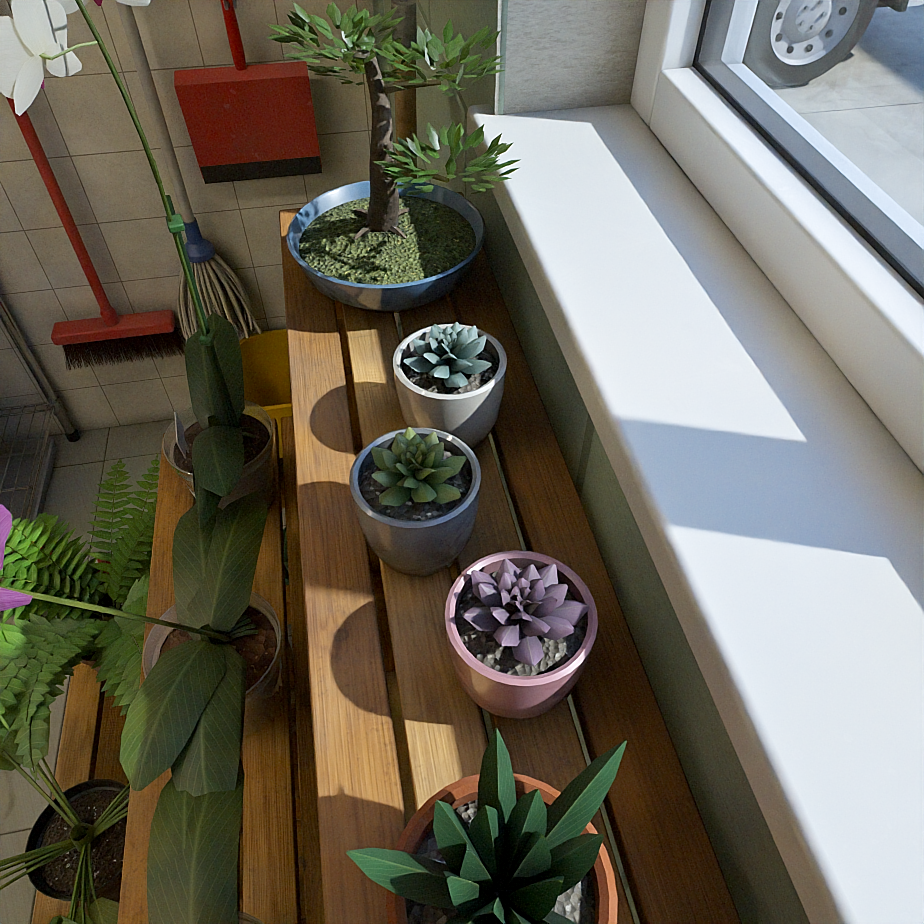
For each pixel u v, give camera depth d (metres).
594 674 0.445
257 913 0.623
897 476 0.391
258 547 0.709
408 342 0.538
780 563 0.355
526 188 0.584
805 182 0.492
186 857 0.530
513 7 0.606
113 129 1.483
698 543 0.362
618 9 0.623
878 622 0.334
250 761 0.705
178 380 1.971
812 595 0.343
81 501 1.874
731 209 0.535
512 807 0.301
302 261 0.628
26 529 1.004
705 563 0.354
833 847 0.273
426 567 0.467
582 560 0.498
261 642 0.682
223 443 0.753
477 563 0.412
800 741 0.299
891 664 0.321
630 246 0.531
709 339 0.464
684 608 0.353
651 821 0.391
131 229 1.642
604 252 0.526
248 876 0.641
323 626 0.465
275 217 1.687
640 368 0.446
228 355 0.863
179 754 0.580
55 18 0.527
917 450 0.390
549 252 0.526
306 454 0.560
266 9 1.382
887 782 0.288
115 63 1.398
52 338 1.717
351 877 0.373
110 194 1.576
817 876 0.270
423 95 1.077
